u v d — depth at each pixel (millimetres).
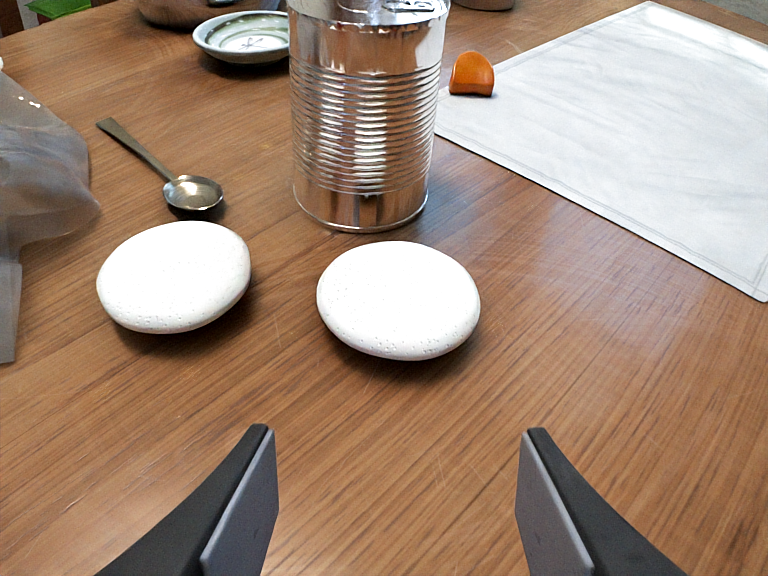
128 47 489
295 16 248
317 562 186
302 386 239
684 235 325
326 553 189
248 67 460
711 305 285
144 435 217
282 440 220
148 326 234
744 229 334
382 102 262
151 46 490
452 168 362
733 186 369
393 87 258
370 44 242
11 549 179
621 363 255
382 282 254
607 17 611
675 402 240
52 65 462
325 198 302
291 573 183
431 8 260
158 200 325
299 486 206
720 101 471
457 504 204
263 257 294
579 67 494
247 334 257
